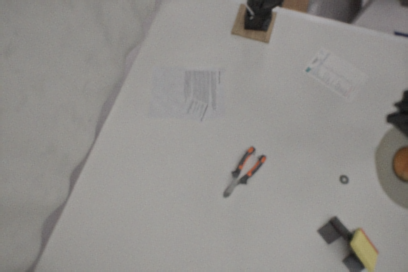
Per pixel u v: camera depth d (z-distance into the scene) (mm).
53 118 561
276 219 697
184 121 793
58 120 580
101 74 731
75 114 655
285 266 658
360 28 923
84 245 671
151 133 779
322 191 723
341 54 881
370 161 753
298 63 868
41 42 493
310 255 667
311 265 659
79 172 1541
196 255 665
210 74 850
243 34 894
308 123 793
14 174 510
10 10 412
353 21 1613
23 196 540
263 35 893
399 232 688
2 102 427
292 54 880
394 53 884
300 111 807
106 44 694
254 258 664
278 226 691
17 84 447
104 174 735
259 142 771
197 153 758
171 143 768
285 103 816
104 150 760
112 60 750
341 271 655
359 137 779
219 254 666
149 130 782
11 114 452
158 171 739
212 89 831
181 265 657
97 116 779
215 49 885
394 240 681
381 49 889
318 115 803
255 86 836
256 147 766
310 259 664
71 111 635
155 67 858
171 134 778
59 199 679
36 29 472
